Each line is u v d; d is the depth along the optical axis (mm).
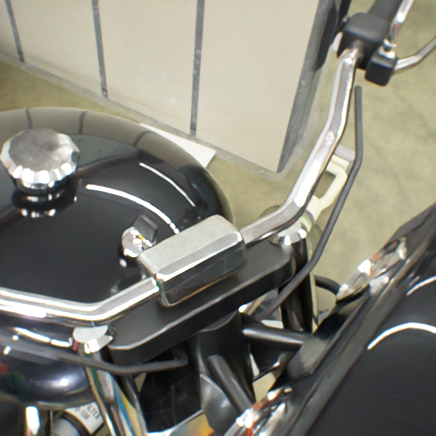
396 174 2022
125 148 863
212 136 1988
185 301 717
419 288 609
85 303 651
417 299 598
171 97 1937
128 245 742
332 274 1828
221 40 1667
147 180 828
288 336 759
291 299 805
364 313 625
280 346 761
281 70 1650
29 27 1998
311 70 1677
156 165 853
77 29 1899
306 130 2092
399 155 2062
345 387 534
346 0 1604
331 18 1527
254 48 1636
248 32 1605
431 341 565
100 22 1829
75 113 931
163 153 880
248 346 840
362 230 1909
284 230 727
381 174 2019
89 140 864
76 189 793
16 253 726
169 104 1967
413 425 516
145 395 805
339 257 1857
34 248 732
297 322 825
